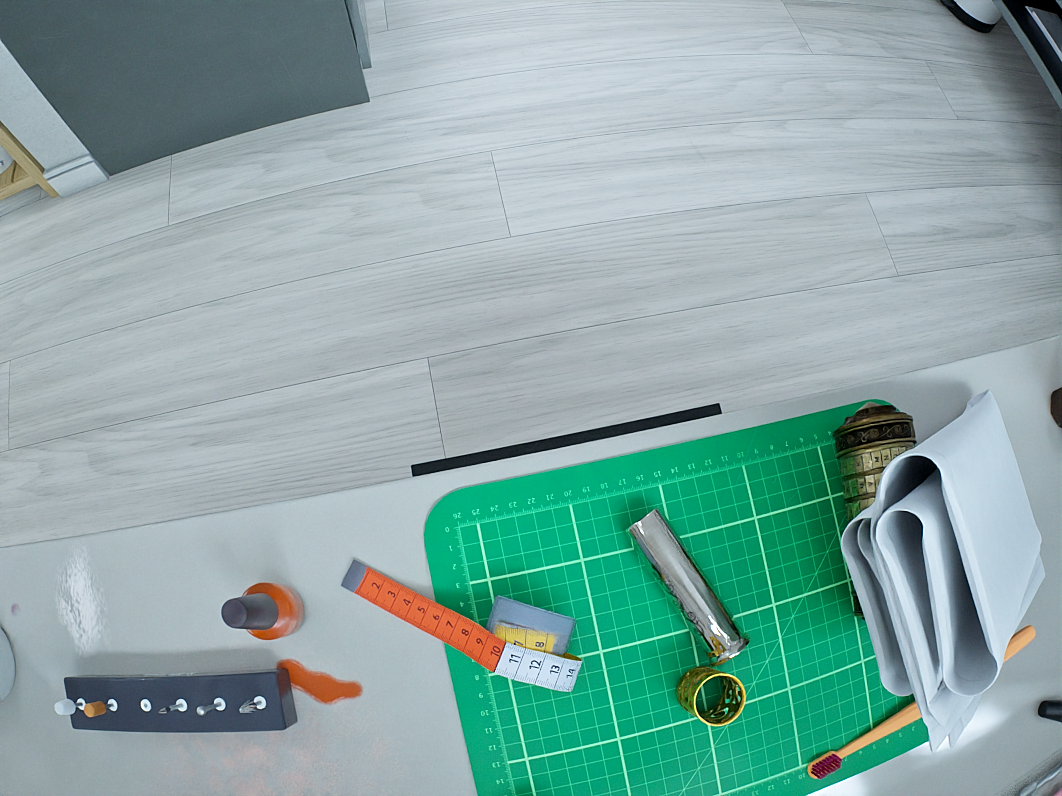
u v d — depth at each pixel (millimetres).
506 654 314
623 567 365
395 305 1206
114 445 1137
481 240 1238
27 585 356
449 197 1261
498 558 366
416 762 340
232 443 1142
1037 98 1406
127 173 1283
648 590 362
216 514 372
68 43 891
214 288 1214
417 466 451
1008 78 1416
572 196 1264
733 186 1277
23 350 1182
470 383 1172
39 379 1167
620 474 378
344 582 360
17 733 330
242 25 1014
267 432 1148
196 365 1176
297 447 1142
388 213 1252
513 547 367
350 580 361
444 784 337
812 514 372
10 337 1189
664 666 352
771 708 345
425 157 1283
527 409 1162
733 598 361
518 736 342
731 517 372
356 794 334
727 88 1342
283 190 1265
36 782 322
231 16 985
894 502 254
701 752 339
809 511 373
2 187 1169
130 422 1148
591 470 378
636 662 352
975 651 232
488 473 380
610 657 353
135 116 1139
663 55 1361
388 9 1391
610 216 1254
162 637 353
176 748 336
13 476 1117
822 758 333
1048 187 1323
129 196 1268
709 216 1259
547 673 312
